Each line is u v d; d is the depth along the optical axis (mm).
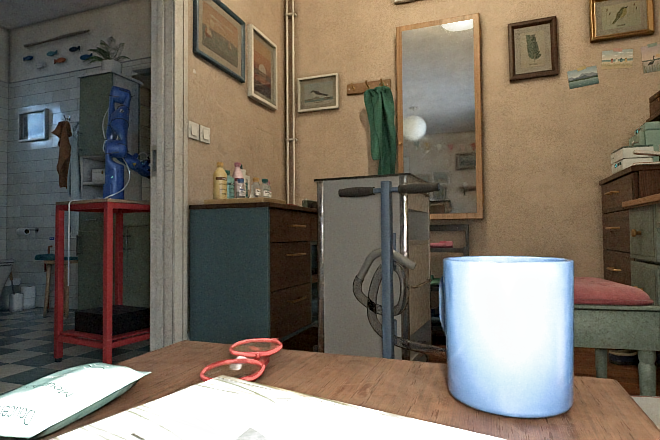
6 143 4152
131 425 205
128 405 286
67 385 260
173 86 2027
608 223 2289
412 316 1809
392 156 2811
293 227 2196
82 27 3866
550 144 2552
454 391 286
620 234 2084
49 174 3959
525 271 257
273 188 2955
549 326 257
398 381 329
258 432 197
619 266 2110
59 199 3908
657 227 1523
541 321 256
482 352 266
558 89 2545
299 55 3126
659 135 2185
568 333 265
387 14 2911
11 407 233
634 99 2413
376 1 2939
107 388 276
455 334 284
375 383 325
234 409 223
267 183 2177
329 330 1878
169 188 2012
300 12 3132
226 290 2008
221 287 2018
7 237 4129
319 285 1897
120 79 3396
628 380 1867
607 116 2456
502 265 260
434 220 2769
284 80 3147
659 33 2381
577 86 2511
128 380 295
